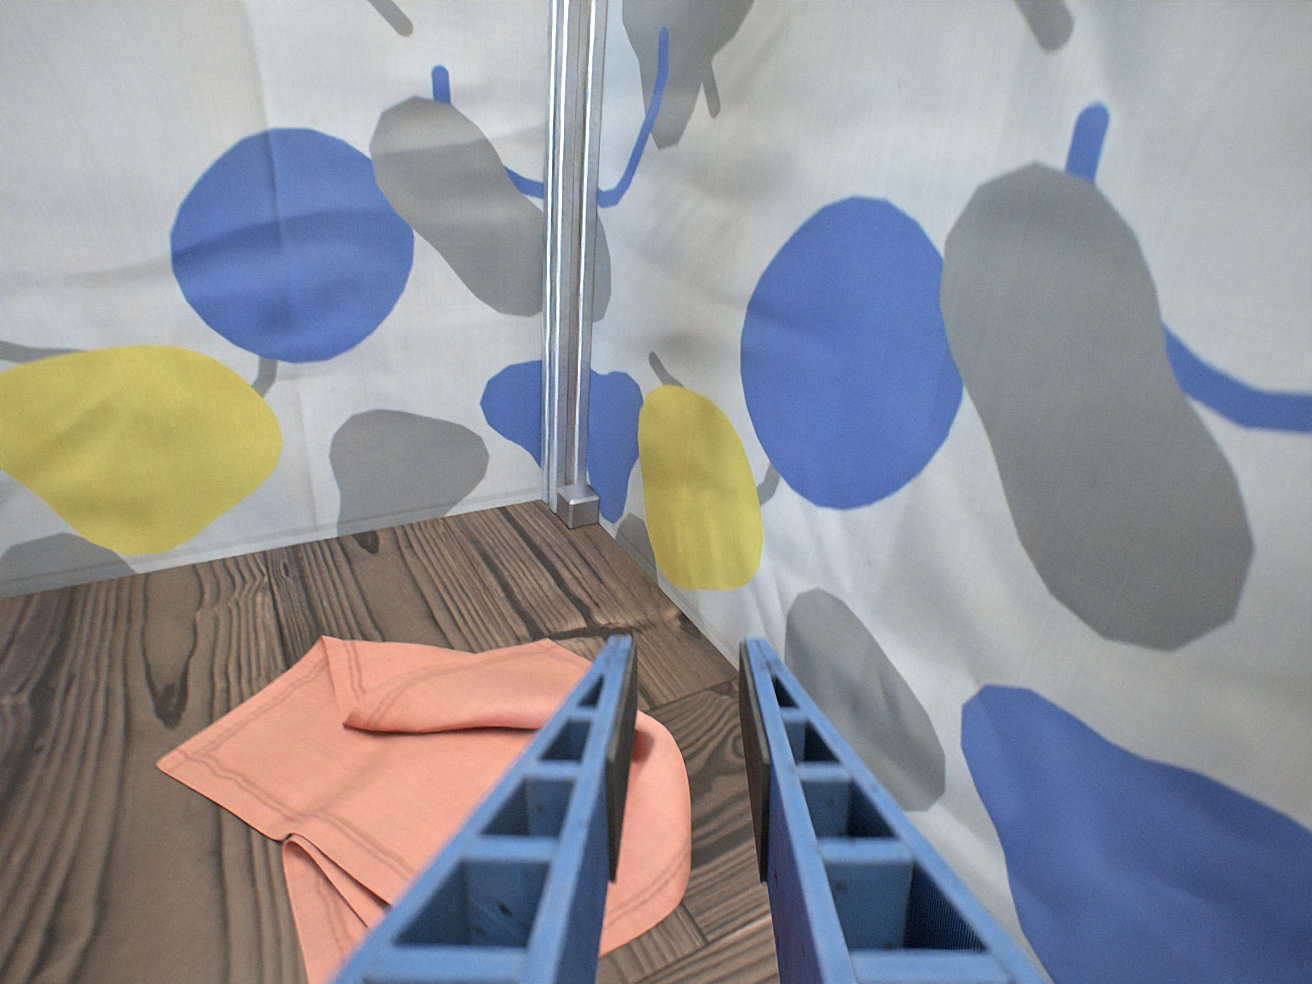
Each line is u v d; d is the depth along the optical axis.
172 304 0.291
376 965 0.058
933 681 0.217
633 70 0.302
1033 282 0.170
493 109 0.323
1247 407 0.136
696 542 0.321
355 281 0.325
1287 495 0.134
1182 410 0.146
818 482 0.246
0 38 0.247
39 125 0.255
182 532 0.330
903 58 0.189
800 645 0.269
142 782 0.232
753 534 0.283
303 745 0.250
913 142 0.191
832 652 0.254
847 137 0.210
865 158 0.206
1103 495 0.164
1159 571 0.155
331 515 0.365
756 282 0.256
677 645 0.320
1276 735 0.142
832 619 0.251
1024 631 0.187
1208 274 0.138
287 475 0.345
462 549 0.372
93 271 0.274
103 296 0.278
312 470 0.351
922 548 0.212
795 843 0.074
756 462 0.273
